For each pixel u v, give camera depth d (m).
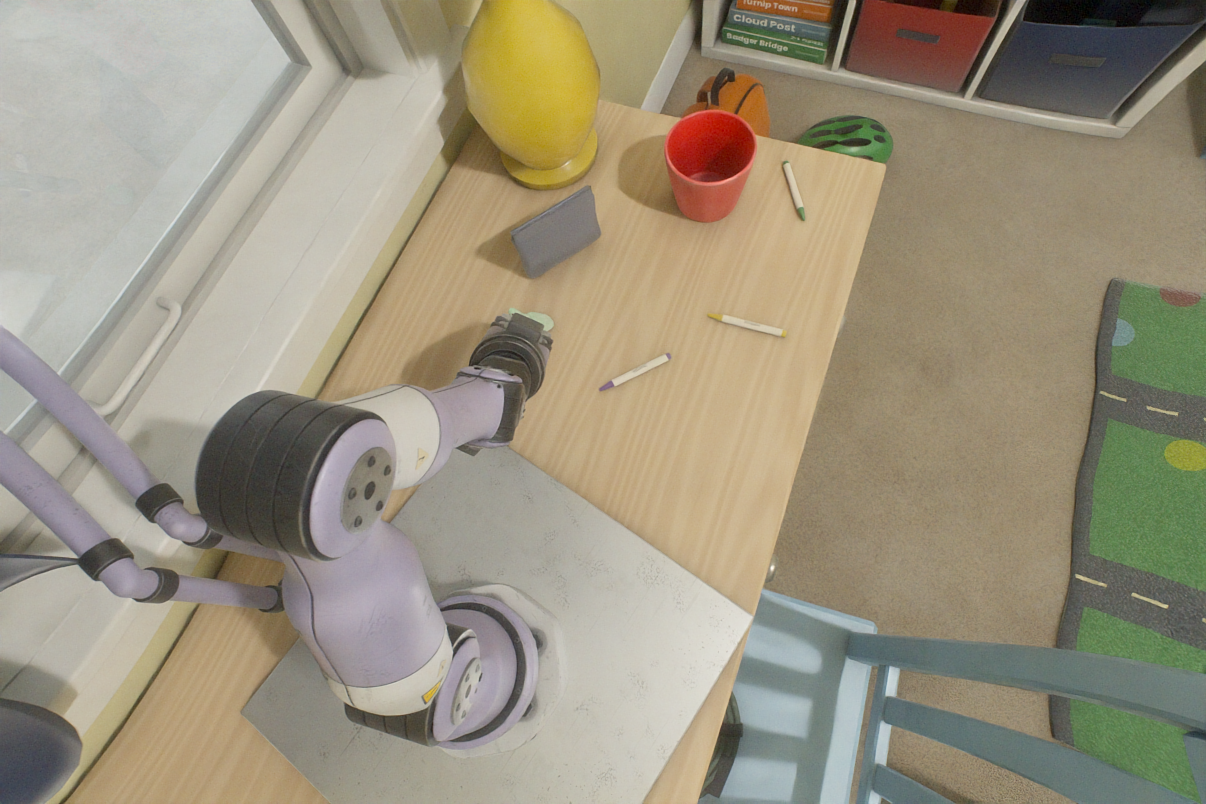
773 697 0.875
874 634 0.822
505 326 0.686
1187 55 1.444
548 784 0.592
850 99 1.758
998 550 1.289
